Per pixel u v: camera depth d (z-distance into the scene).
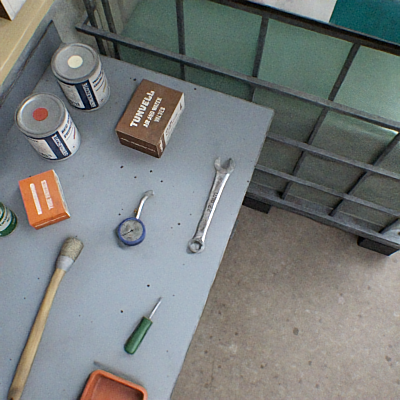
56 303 0.960
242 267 1.873
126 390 0.896
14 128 1.110
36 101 0.991
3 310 0.955
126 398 0.891
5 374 0.911
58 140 1.000
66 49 1.040
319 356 1.749
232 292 1.837
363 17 0.807
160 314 0.951
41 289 0.971
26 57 1.134
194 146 1.091
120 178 1.062
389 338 1.772
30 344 0.902
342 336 1.775
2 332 0.939
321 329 1.785
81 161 1.077
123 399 0.890
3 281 0.977
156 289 0.970
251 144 1.092
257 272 1.866
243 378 1.722
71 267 0.987
